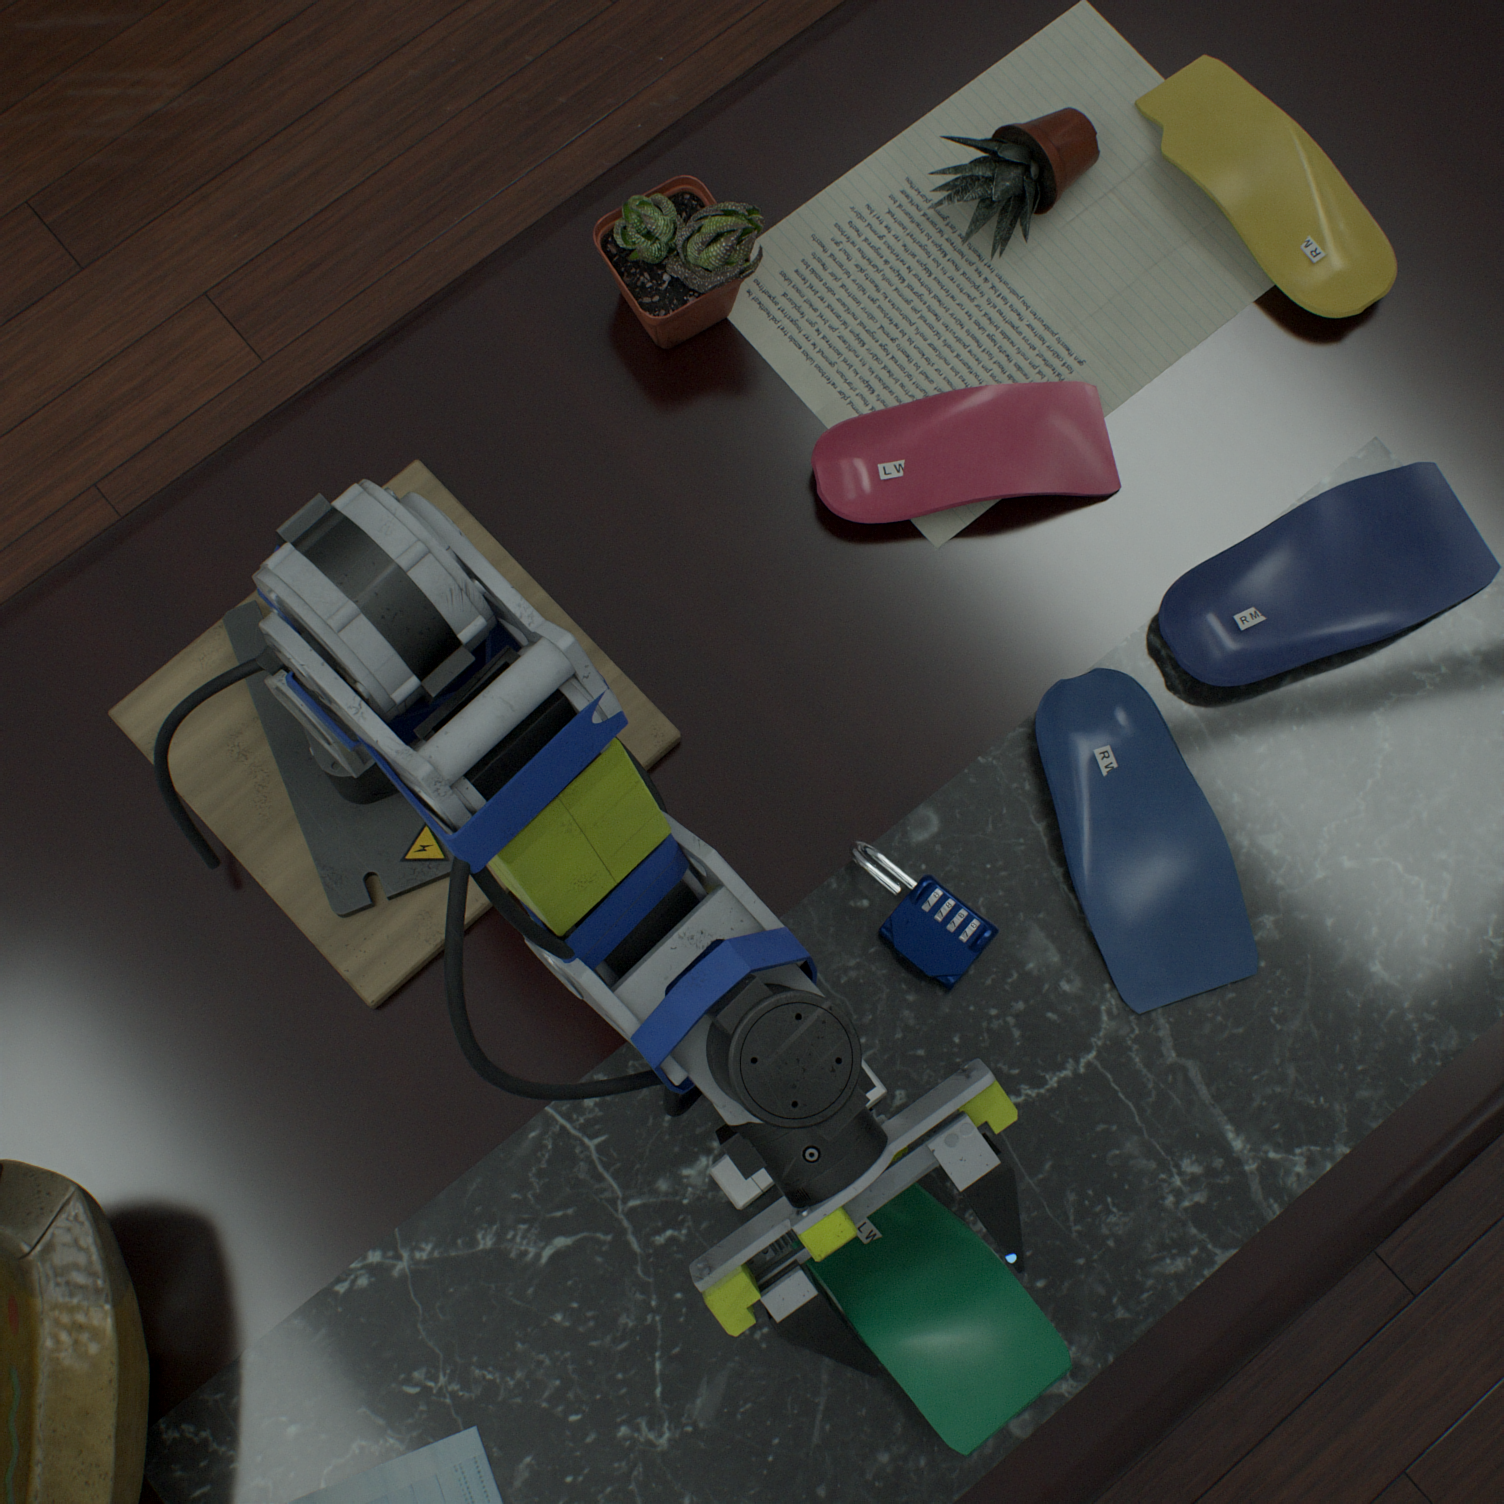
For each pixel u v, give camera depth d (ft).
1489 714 3.924
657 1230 3.660
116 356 6.836
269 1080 3.725
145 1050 3.736
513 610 2.746
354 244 6.953
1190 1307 3.647
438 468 4.031
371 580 2.675
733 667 3.936
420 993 3.769
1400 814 3.872
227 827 3.797
